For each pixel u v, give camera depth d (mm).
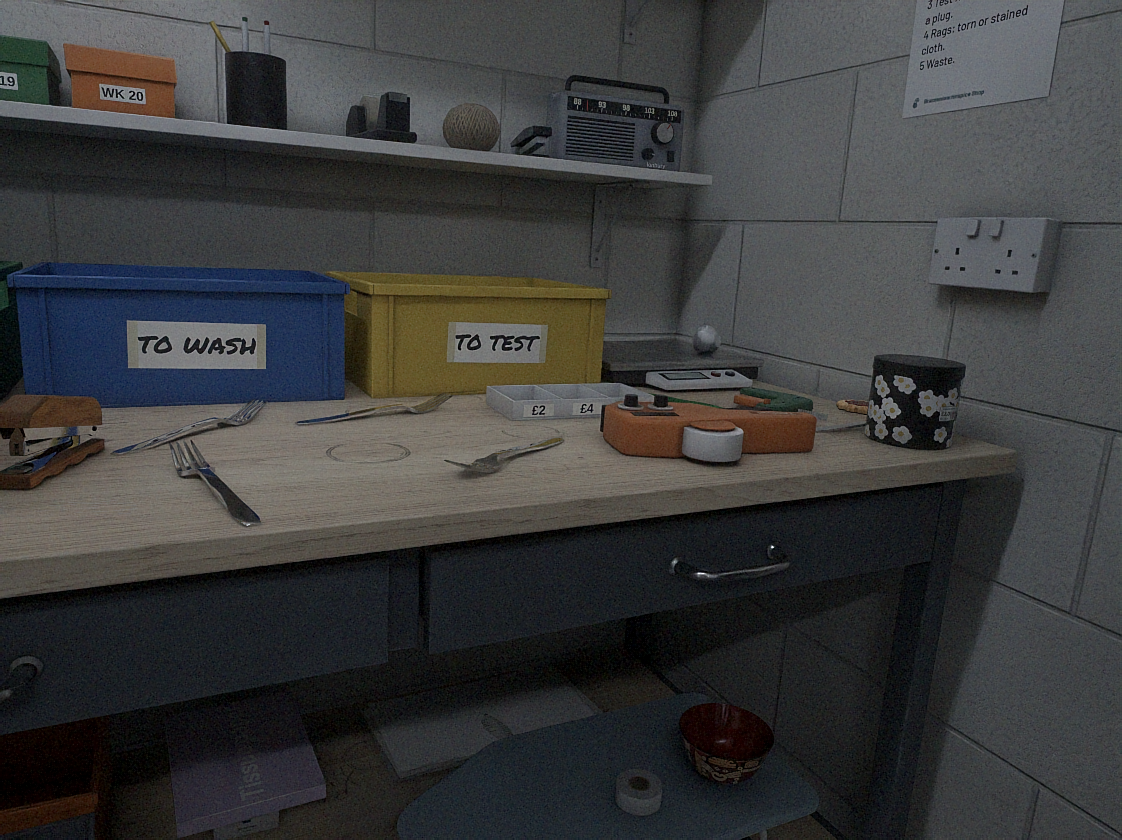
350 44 1247
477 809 1052
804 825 1194
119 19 1110
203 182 1199
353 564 662
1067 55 923
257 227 1246
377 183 1311
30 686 573
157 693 614
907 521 964
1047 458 967
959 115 1049
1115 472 899
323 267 1302
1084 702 942
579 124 1331
